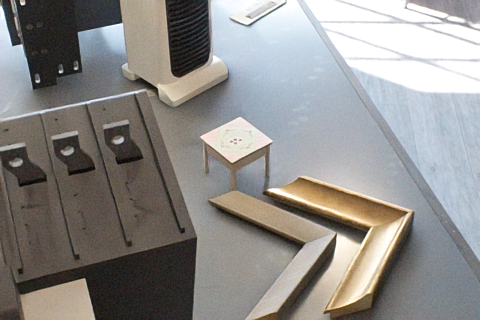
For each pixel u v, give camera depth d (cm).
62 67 133.9
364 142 121.4
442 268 101.0
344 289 96.6
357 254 100.9
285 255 103.7
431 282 99.3
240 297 98.5
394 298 97.5
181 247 77.1
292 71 137.2
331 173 116.1
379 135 122.6
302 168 117.2
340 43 305.6
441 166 247.4
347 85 133.4
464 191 238.1
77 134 75.6
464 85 280.9
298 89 133.0
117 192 79.1
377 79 285.7
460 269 100.8
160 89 130.4
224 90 133.5
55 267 73.8
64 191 78.8
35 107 131.6
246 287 99.7
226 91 133.3
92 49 145.2
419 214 108.8
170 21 124.2
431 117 267.1
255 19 150.9
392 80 284.9
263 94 132.2
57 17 124.6
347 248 104.3
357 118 126.2
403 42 304.5
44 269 73.6
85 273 75.3
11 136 82.6
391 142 121.1
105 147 82.3
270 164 118.1
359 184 114.0
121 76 137.9
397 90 280.0
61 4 122.7
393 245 100.3
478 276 99.8
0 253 73.4
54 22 125.2
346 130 123.9
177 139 123.6
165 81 130.2
